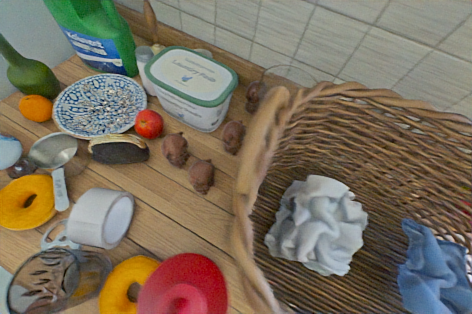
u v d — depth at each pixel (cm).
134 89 47.6
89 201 28.2
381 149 32.4
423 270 28.8
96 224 27.0
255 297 14.4
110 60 46.6
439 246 30.8
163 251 34.4
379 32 32.5
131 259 30.9
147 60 41.8
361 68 37.9
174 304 13.5
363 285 34.1
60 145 39.7
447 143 27.4
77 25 40.5
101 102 45.7
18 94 46.4
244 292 14.9
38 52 47.3
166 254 34.2
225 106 42.9
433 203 36.0
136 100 47.5
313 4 33.9
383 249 37.1
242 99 52.4
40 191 33.6
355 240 29.7
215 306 15.7
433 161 30.4
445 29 28.6
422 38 30.5
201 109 38.4
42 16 44.8
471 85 32.0
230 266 34.3
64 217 35.4
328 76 42.2
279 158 37.1
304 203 30.9
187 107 39.8
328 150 37.0
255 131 15.3
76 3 37.3
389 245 37.7
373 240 37.6
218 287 16.6
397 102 25.8
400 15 29.8
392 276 35.2
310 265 31.9
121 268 29.8
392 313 32.5
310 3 34.0
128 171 40.4
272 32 40.8
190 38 51.0
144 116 39.6
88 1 39.2
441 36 29.4
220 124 48.0
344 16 33.1
